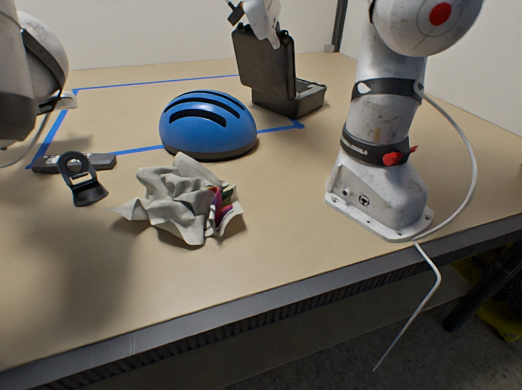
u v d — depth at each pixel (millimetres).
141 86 1074
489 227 521
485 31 828
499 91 825
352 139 486
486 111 870
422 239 492
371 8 395
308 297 407
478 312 1126
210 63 1330
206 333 377
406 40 316
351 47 1428
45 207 543
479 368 1031
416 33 304
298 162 677
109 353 346
